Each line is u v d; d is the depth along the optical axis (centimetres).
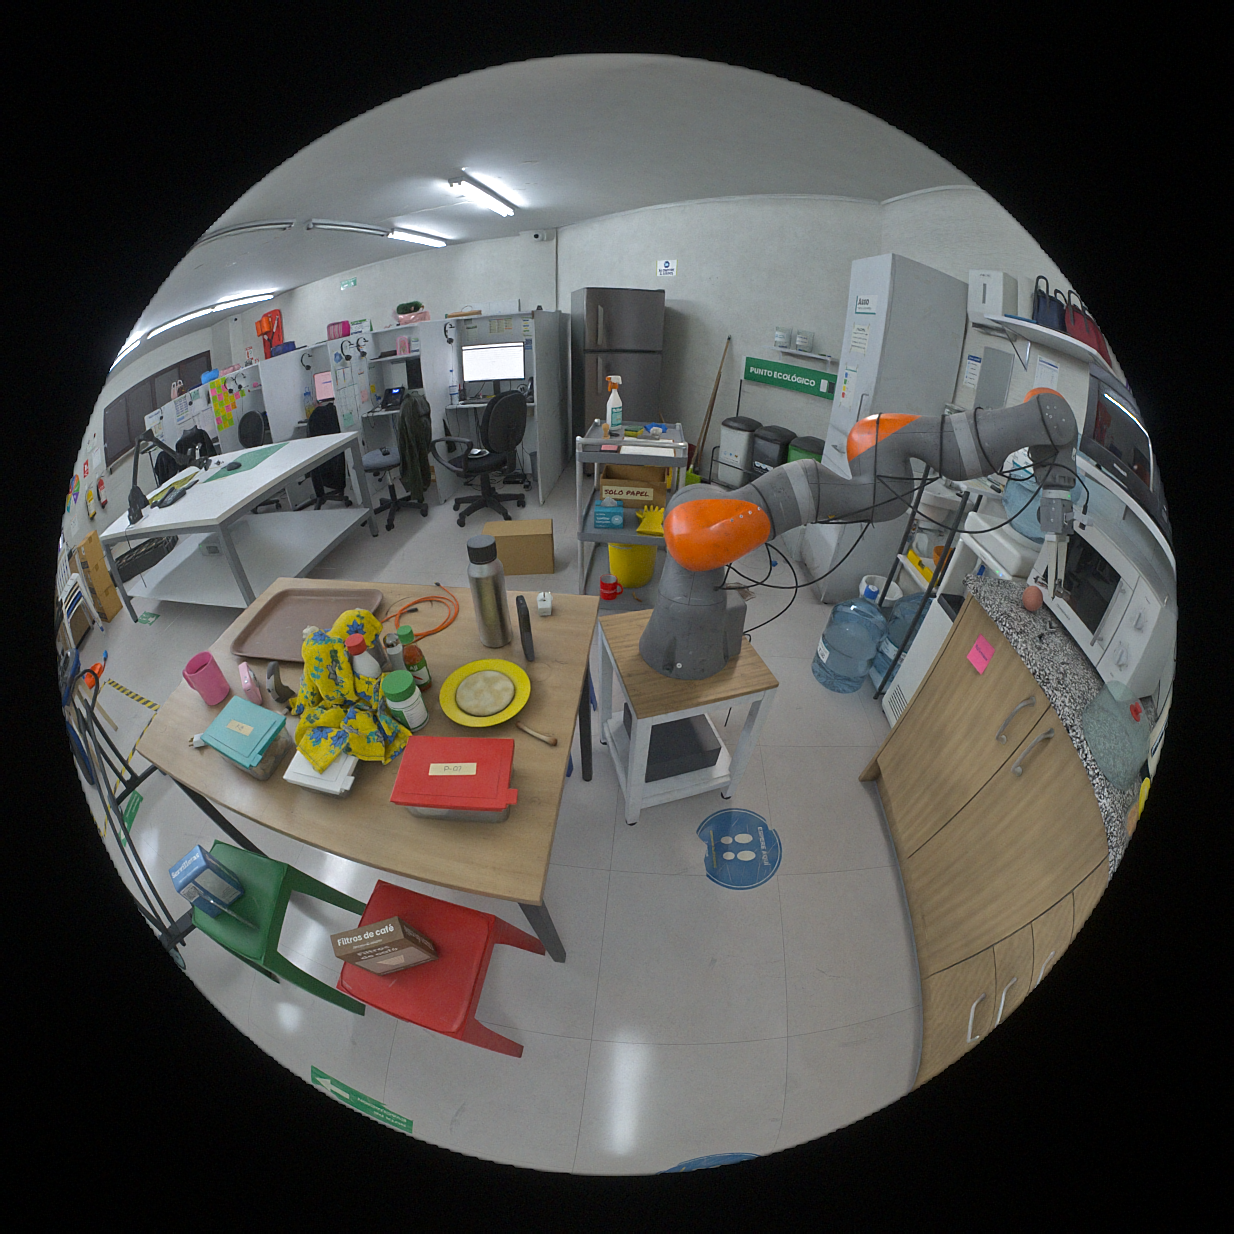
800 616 225.0
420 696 70.2
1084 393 73.3
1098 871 30.9
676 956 98.7
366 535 293.0
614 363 322.2
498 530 239.9
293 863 108.2
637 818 130.4
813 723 166.9
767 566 265.8
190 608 217.0
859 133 81.6
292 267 300.6
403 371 335.1
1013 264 82.7
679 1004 87.2
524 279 415.3
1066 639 69.5
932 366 149.4
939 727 101.3
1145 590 41.6
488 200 235.9
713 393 329.3
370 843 53.8
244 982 66.6
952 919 73.6
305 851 112.7
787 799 139.5
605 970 95.4
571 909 109.9
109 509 306.6
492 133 126.9
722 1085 66.1
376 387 331.6
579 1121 57.4
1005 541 98.6
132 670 163.9
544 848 56.3
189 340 372.7
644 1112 60.3
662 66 58.5
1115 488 49.7
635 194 255.7
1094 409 51.8
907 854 103.2
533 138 141.3
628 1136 52.9
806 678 187.7
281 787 58.6
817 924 103.0
